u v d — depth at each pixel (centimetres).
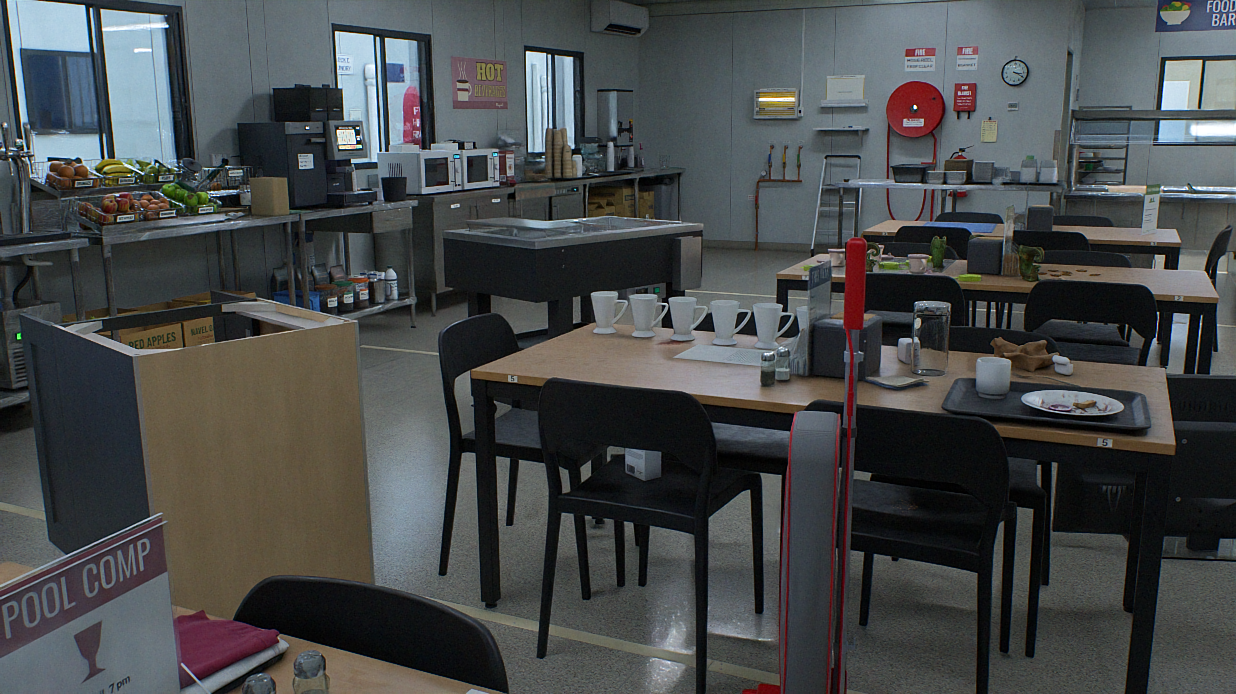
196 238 657.2
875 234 673.1
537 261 456.5
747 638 300.8
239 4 672.2
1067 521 361.4
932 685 274.8
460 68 895.4
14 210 543.2
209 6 650.8
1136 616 241.1
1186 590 328.2
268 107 702.2
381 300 730.8
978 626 244.8
